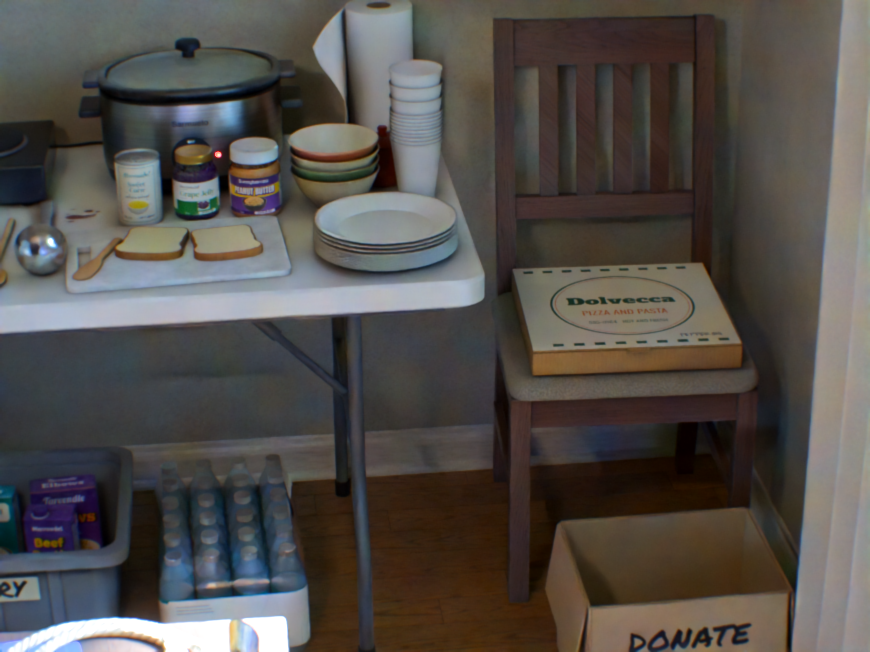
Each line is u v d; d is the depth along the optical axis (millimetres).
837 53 3030
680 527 3239
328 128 3235
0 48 3437
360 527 3167
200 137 3212
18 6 3409
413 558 3580
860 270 2601
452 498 3788
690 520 3236
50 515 3360
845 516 2759
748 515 3225
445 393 3841
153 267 2947
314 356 3772
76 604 3261
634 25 3482
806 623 2974
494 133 3625
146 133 3209
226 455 3825
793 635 3004
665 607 2976
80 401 3750
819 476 2872
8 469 3519
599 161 3675
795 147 3300
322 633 3348
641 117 3648
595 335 3285
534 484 3837
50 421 3760
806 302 3291
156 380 3752
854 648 2729
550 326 3320
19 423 3754
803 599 2963
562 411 3285
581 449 3919
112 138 3251
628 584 3274
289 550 3218
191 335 3721
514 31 3470
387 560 3574
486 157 3643
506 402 3730
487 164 3650
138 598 3453
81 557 3189
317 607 3426
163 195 3268
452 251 2973
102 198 3258
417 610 3415
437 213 3026
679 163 3697
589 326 3319
